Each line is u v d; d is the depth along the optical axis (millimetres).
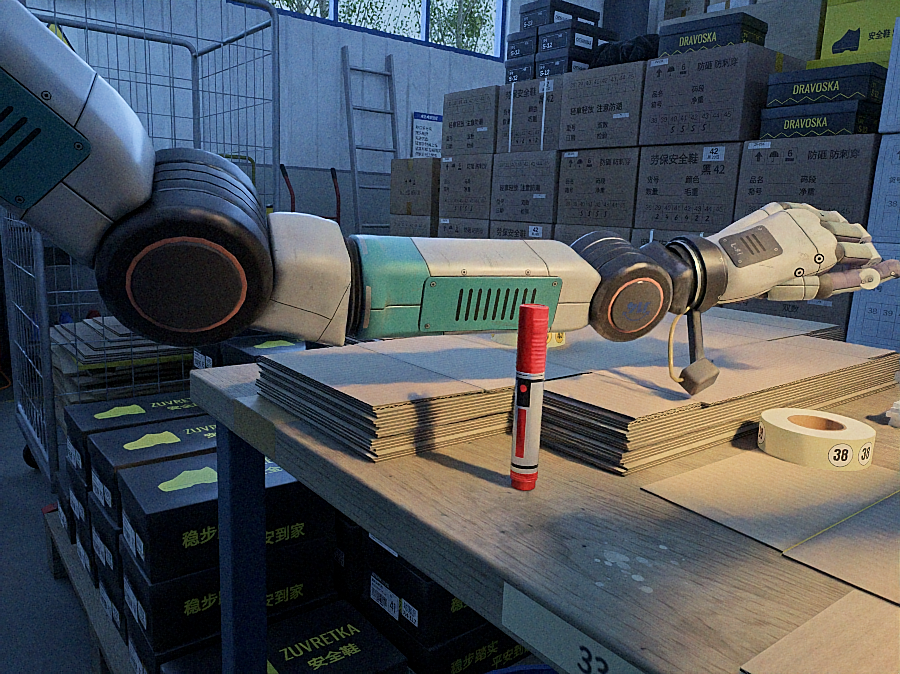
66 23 2338
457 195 3480
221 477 740
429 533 401
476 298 482
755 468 504
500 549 373
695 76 2396
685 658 287
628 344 751
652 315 529
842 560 372
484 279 477
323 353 644
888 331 1991
